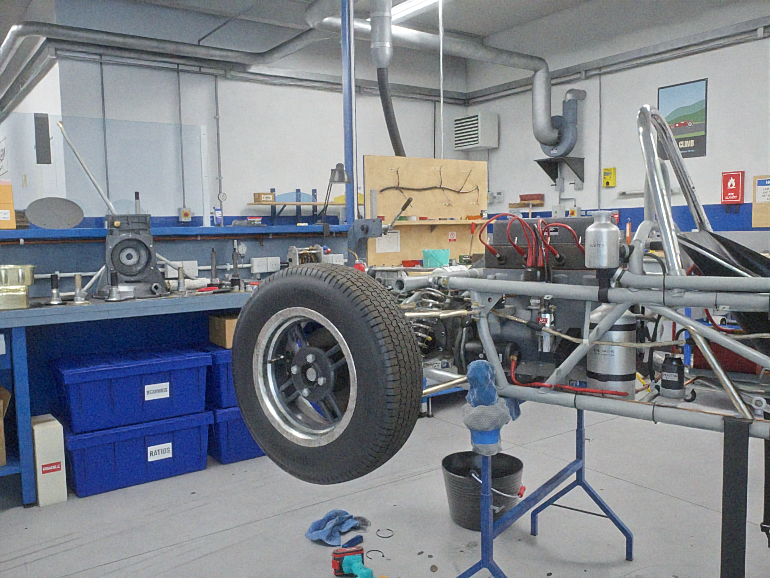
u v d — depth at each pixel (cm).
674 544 248.6
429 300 192.1
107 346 368.4
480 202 512.0
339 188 769.1
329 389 177.2
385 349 162.1
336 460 172.2
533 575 228.6
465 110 871.6
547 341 188.3
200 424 331.3
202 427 333.7
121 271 344.1
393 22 641.0
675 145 195.7
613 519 239.3
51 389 353.4
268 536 261.9
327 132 755.9
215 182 684.2
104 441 305.1
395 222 453.5
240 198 700.7
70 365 310.8
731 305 153.1
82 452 301.4
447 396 473.7
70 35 574.9
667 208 167.5
